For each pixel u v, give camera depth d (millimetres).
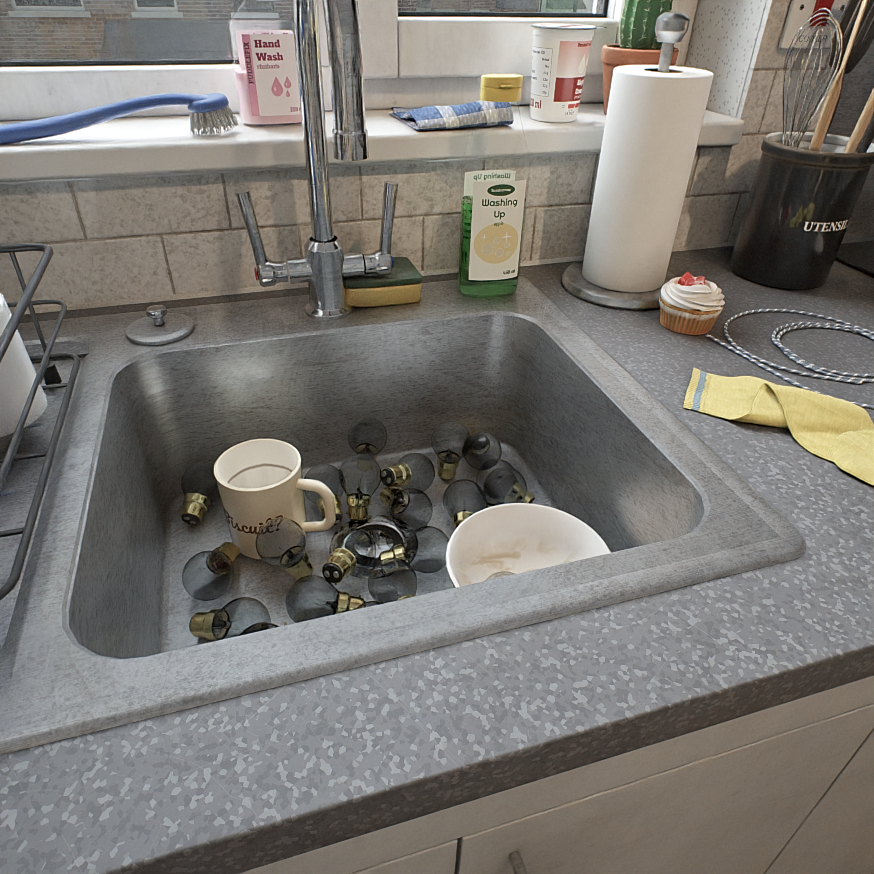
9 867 276
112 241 699
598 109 864
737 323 728
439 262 825
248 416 712
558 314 729
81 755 316
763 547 435
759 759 543
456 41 788
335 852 413
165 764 313
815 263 787
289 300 747
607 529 621
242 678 348
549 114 772
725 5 828
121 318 701
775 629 386
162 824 291
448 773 313
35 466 503
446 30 778
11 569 417
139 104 647
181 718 333
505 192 694
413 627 378
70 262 699
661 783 509
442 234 805
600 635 380
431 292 776
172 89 749
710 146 843
